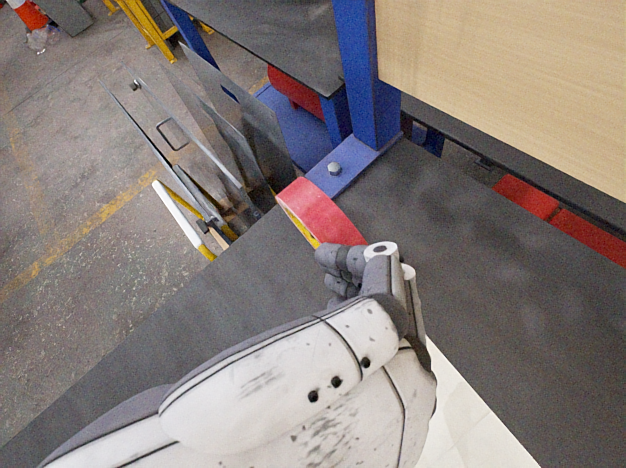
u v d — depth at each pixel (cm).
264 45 60.3
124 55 229.5
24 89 246.1
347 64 26.6
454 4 16.3
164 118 92.5
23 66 266.9
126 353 31.4
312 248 31.4
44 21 283.8
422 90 22.8
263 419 6.5
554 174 28.6
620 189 16.5
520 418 21.5
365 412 7.6
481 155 31.7
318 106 105.6
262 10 66.4
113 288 135.1
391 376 8.1
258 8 67.2
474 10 15.8
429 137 103.8
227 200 109.5
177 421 6.3
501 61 16.6
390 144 34.1
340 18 23.1
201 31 216.7
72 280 143.1
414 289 12.1
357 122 32.7
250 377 6.8
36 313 139.7
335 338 7.5
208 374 6.9
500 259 26.5
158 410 6.7
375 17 21.3
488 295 25.5
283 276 30.8
